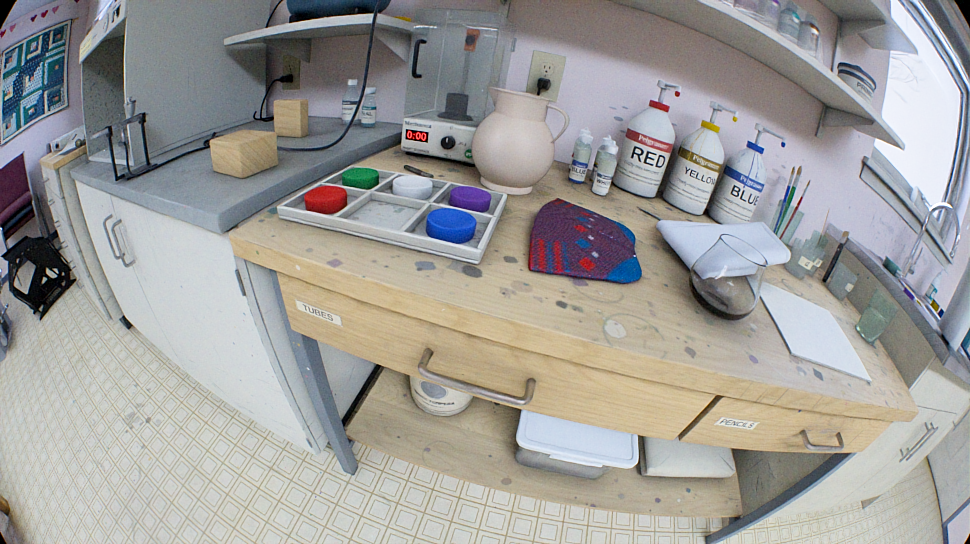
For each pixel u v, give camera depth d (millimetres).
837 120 454
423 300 305
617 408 356
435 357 377
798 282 510
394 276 318
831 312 433
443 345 363
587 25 618
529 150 482
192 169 452
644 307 341
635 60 636
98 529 278
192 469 640
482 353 355
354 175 477
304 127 647
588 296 341
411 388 858
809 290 492
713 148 586
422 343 370
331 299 370
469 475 726
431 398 800
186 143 611
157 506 486
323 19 506
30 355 475
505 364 356
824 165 582
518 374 360
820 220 665
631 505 684
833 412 256
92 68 375
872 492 481
